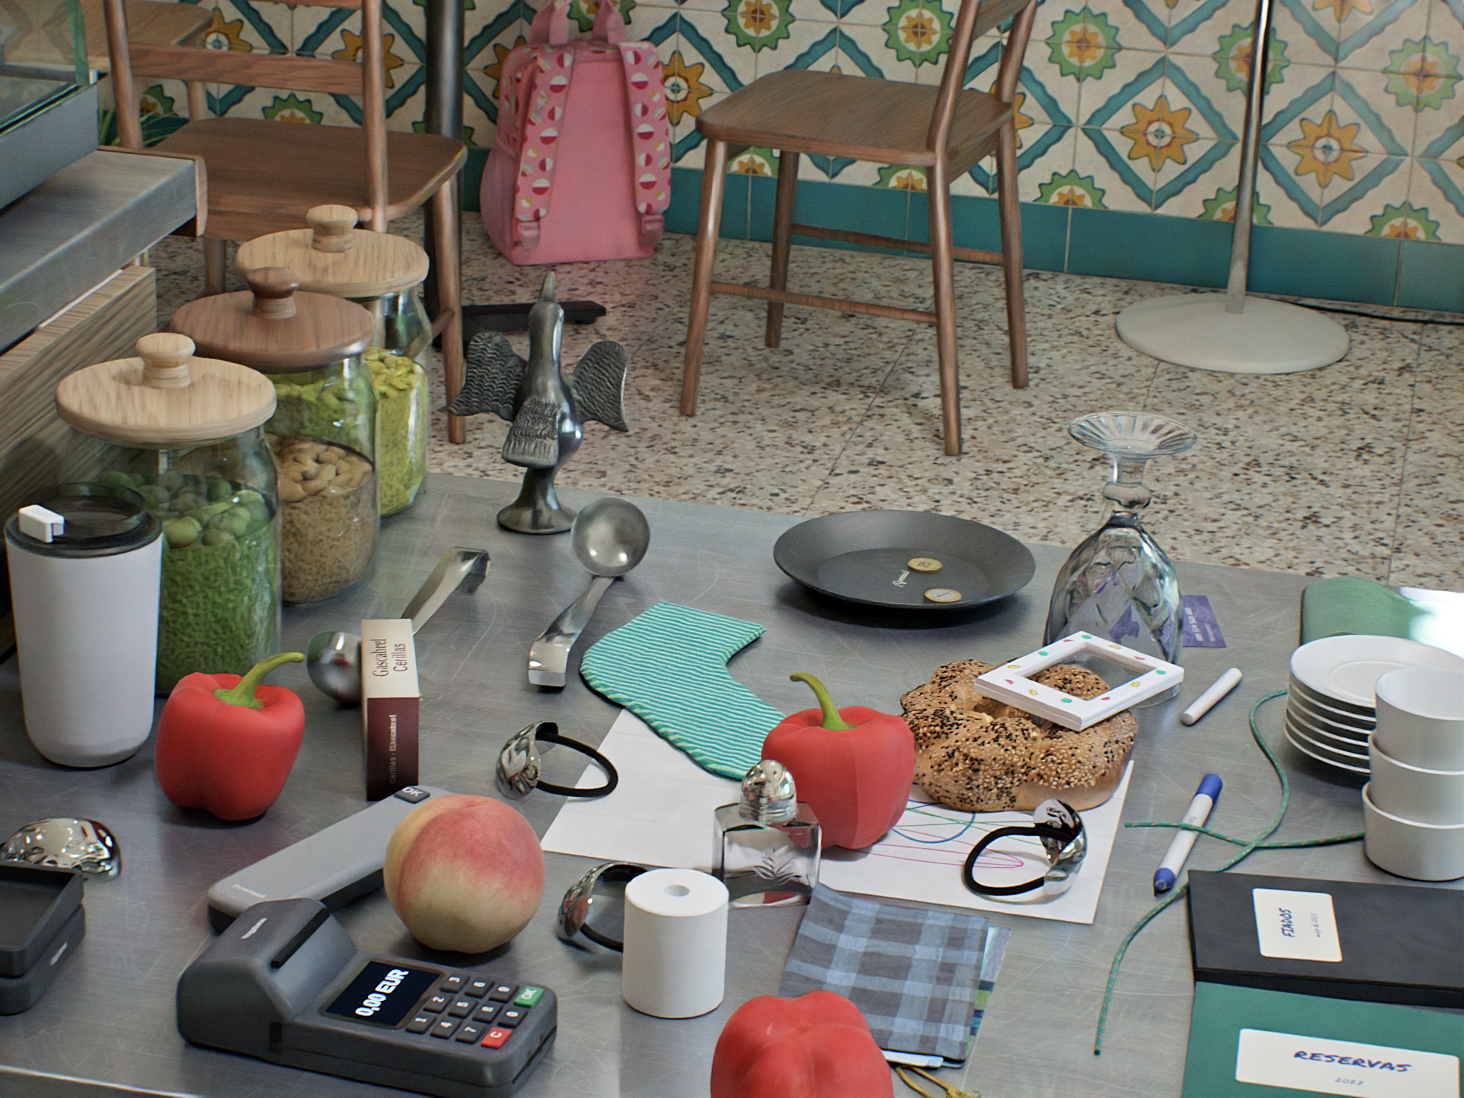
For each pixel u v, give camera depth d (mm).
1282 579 2252
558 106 5697
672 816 1879
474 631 2114
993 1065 1641
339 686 1982
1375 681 1980
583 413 2258
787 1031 1521
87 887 1775
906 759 1839
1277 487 4963
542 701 2019
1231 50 5737
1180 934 1776
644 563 2232
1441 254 5776
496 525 2285
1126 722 1929
